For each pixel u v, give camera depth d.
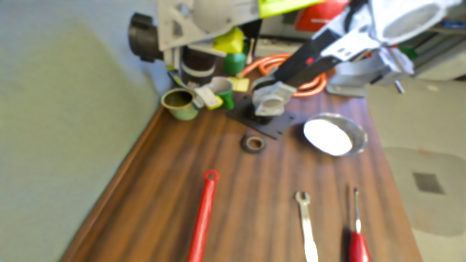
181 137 0.401
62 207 0.225
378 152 0.382
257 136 0.384
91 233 0.258
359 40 0.175
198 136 0.403
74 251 0.235
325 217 0.303
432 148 1.286
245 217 0.302
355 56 1.771
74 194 0.239
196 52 0.193
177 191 0.327
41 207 0.198
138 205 0.312
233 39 0.181
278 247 0.276
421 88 1.695
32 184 0.182
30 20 0.147
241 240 0.281
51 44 0.167
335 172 0.353
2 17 0.131
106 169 0.291
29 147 0.171
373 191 0.330
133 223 0.294
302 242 0.280
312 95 0.490
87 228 0.252
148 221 0.297
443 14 0.146
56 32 0.169
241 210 0.308
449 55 1.497
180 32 0.185
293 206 0.313
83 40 0.197
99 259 0.265
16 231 0.178
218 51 0.193
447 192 1.093
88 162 0.249
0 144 0.149
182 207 0.310
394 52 0.426
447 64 1.536
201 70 0.234
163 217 0.300
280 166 0.359
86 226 0.253
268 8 0.140
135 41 0.185
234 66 0.500
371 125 0.427
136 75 0.306
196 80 0.263
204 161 0.365
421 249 0.913
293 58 0.245
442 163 1.213
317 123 0.416
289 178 0.344
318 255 0.270
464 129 1.395
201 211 0.257
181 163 0.362
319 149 0.362
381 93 1.646
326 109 0.458
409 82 1.749
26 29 0.146
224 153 0.377
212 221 0.297
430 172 1.172
